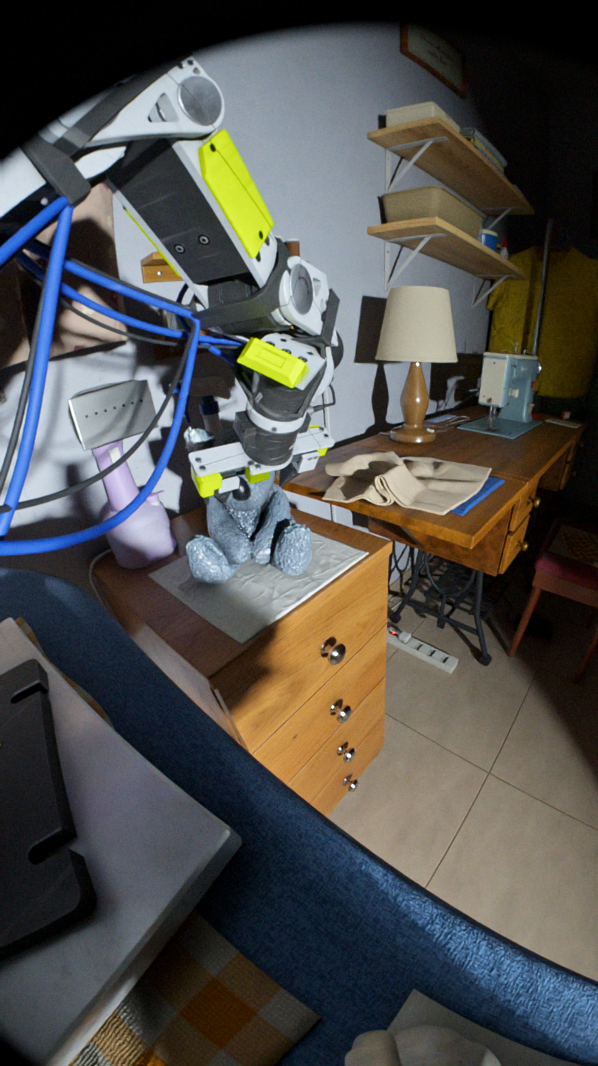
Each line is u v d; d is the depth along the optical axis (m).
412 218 0.656
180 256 0.168
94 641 0.190
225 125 0.325
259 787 0.130
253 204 0.151
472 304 1.222
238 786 0.130
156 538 0.496
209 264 0.177
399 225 0.653
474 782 0.950
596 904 0.672
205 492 0.334
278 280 0.195
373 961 0.086
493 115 0.749
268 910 0.096
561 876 0.737
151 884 0.085
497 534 0.812
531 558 1.786
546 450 0.877
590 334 1.170
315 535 0.573
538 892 0.713
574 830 0.825
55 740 0.118
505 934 0.646
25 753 0.103
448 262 0.977
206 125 0.087
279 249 0.189
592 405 1.510
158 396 0.531
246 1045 0.062
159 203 0.126
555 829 0.832
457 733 1.074
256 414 0.295
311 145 0.463
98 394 0.335
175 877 0.087
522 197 0.837
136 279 0.406
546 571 1.050
